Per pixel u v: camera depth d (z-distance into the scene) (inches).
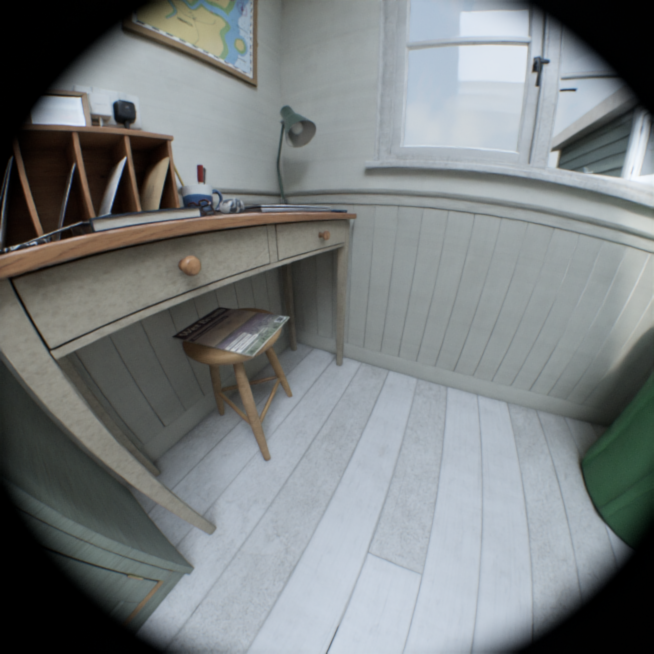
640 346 20.84
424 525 19.56
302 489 23.47
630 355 22.04
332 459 27.27
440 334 36.16
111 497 13.13
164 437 25.16
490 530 18.06
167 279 10.93
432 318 35.60
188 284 12.25
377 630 11.37
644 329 19.89
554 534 15.98
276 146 32.07
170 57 13.81
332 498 22.65
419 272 33.25
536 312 27.41
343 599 13.70
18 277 4.77
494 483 22.90
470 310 32.11
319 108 27.75
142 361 21.57
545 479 22.02
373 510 21.40
